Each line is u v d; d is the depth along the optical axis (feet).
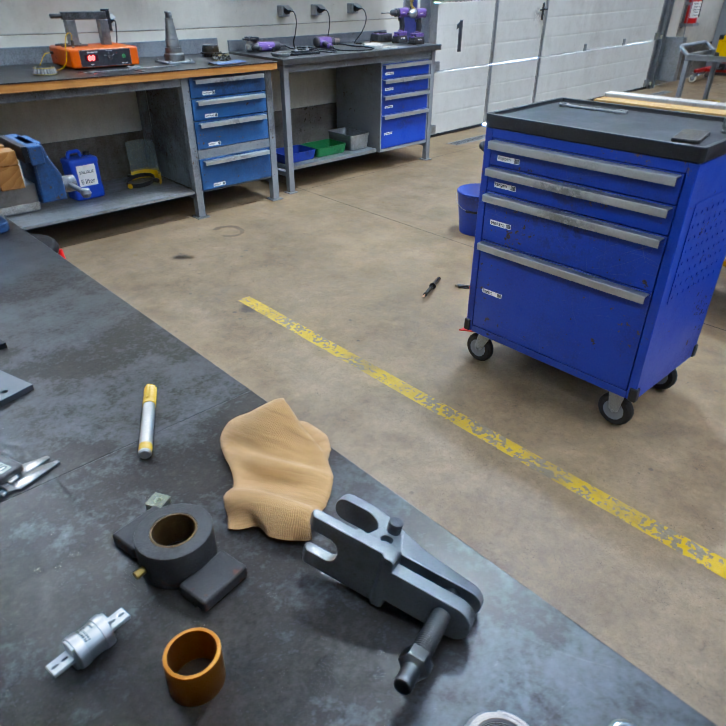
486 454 7.087
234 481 2.301
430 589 1.779
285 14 15.761
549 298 7.408
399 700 1.643
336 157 16.379
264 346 9.148
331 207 14.685
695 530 6.145
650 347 6.771
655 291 6.455
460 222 13.157
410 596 1.796
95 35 13.265
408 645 1.775
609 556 5.859
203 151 13.432
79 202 12.949
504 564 5.767
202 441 2.545
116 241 12.726
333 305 10.301
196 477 2.363
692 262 6.602
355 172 17.306
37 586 1.949
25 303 3.608
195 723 1.595
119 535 2.059
